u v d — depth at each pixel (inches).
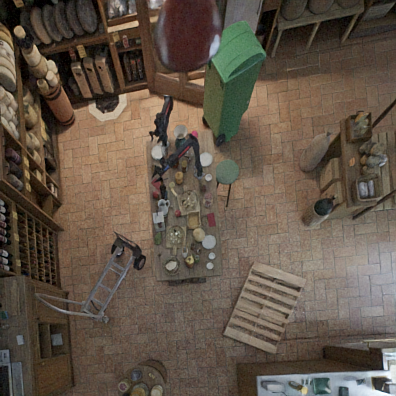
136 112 112.44
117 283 102.86
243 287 103.26
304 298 103.83
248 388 85.03
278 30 95.14
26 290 82.45
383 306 100.11
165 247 81.06
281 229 104.83
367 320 100.82
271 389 67.15
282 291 101.14
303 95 103.42
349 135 84.30
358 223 101.03
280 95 104.57
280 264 105.03
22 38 82.27
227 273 107.75
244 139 106.52
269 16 93.35
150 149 81.51
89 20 86.77
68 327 115.53
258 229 106.02
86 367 116.18
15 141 85.94
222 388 108.30
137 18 87.71
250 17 88.22
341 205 90.22
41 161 102.45
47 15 84.99
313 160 96.01
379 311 100.24
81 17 84.97
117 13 88.40
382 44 99.54
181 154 66.05
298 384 65.49
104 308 104.94
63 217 117.19
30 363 81.68
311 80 102.99
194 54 31.98
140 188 112.42
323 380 68.99
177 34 30.73
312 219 96.04
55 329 112.76
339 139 90.99
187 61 32.54
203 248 79.51
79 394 116.69
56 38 90.30
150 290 112.10
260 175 105.78
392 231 99.48
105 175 114.46
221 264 78.83
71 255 116.79
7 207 85.71
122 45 95.84
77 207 116.29
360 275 101.06
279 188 104.83
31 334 85.16
